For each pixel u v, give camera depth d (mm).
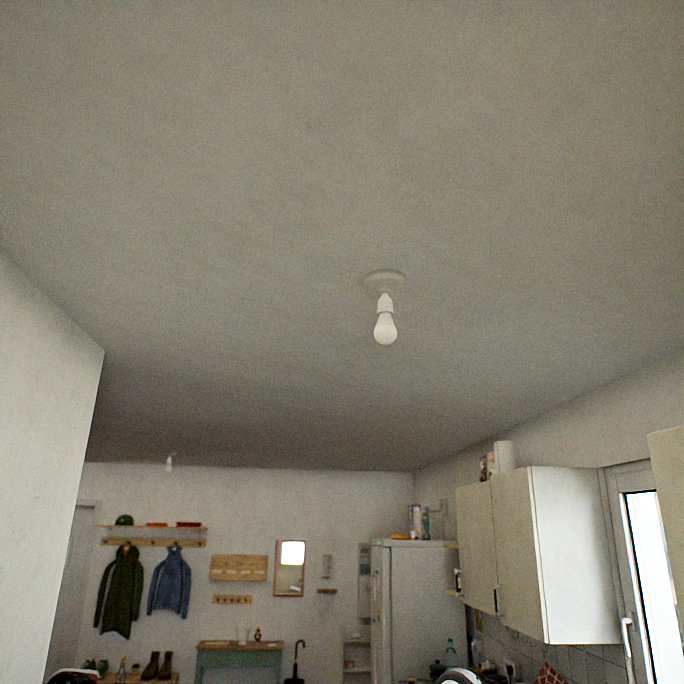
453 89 761
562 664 2436
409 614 3616
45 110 813
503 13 647
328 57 713
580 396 2426
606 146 867
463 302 1470
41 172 958
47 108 809
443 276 1323
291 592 5199
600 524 2174
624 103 779
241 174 955
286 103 793
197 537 5304
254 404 2734
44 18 663
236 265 1288
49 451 1539
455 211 1053
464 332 1691
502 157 898
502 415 2879
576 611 2042
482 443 3669
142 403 2763
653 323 1589
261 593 5179
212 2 640
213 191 1005
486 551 2639
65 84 764
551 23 658
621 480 2093
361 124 831
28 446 1415
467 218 1076
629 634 2021
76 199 1037
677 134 836
